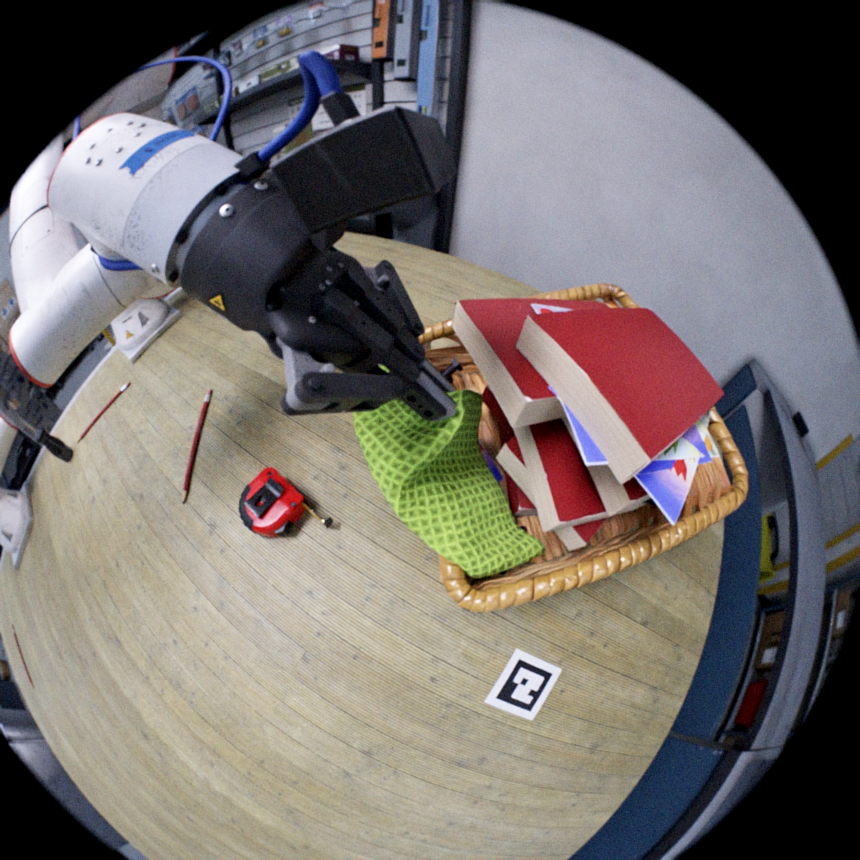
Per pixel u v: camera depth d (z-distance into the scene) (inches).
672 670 8.13
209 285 3.71
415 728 8.30
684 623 9.14
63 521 10.78
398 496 8.50
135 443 13.22
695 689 10.28
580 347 5.51
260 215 3.17
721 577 14.69
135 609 9.42
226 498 12.01
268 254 3.55
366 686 9.05
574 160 15.53
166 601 9.83
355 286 5.25
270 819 5.45
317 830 5.45
